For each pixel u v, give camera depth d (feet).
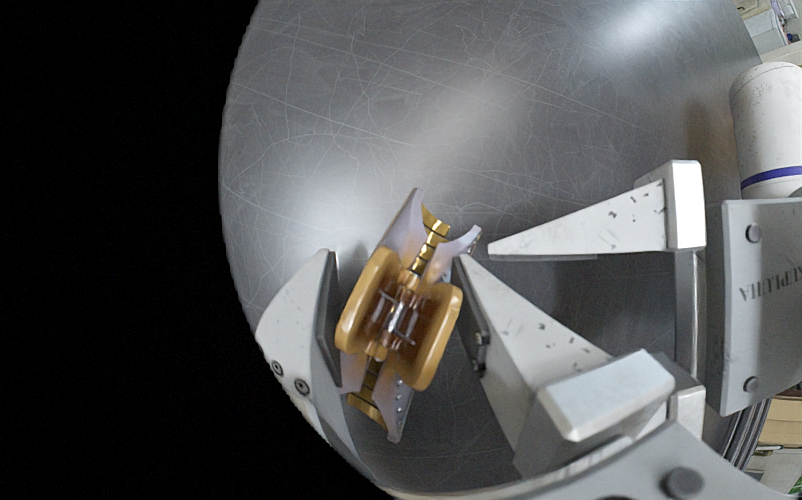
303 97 0.319
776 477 4.867
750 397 0.237
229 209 0.168
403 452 0.290
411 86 0.468
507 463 0.420
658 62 1.129
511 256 0.258
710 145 1.338
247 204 0.217
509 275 0.546
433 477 0.299
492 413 0.444
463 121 0.535
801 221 0.291
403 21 0.463
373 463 0.219
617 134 0.856
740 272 0.263
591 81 0.819
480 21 0.592
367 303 0.172
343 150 0.369
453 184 0.502
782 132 0.775
